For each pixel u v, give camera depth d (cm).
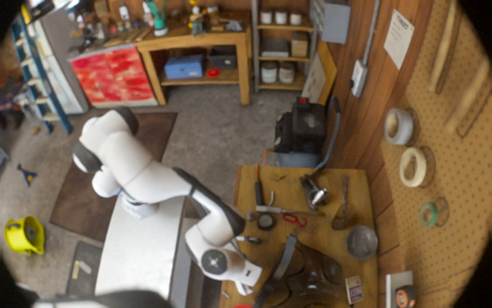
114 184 80.8
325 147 195.1
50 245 168.6
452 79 37.5
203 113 265.1
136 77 242.2
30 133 279.7
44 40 180.1
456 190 36.7
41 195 206.1
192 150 233.8
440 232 40.2
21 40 159.1
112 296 20.5
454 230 34.7
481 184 27.7
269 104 267.6
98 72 236.3
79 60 220.4
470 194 31.1
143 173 50.9
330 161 176.0
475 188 29.6
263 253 85.7
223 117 259.0
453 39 33.5
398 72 70.5
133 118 59.2
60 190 209.7
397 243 65.3
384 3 70.3
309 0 211.0
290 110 260.0
